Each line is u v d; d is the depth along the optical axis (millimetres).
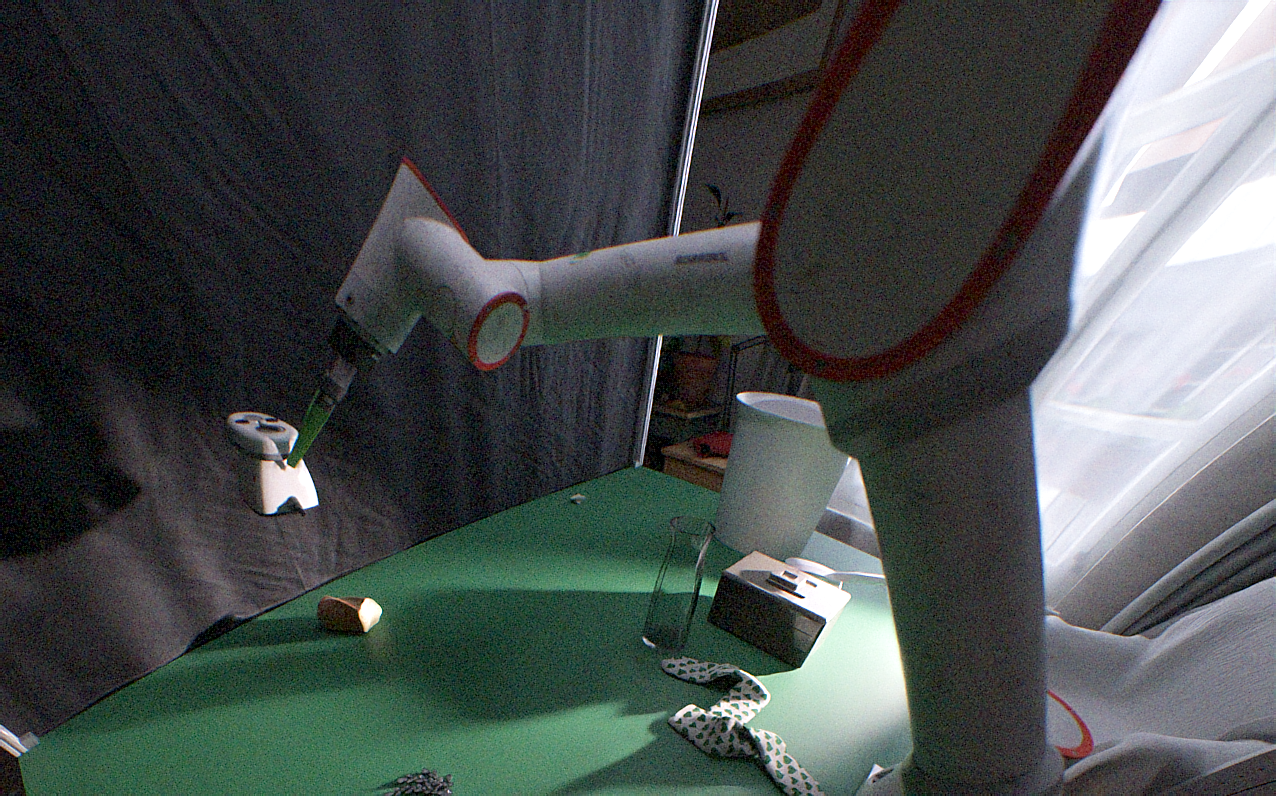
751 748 602
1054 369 1154
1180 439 1057
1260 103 896
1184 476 1125
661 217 814
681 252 299
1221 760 939
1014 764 270
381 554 895
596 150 651
